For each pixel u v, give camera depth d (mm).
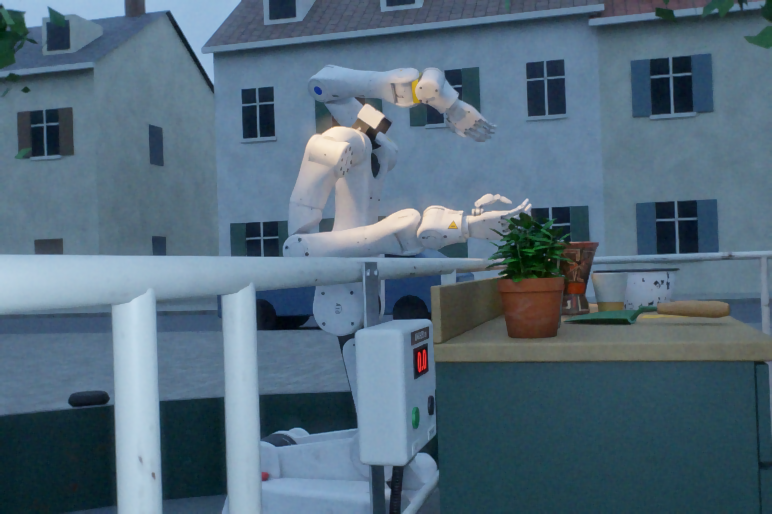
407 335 1016
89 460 3573
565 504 1306
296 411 3779
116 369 577
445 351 1334
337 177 2263
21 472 3462
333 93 2622
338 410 3782
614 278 1880
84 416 3569
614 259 3533
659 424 1271
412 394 1030
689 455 1260
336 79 2591
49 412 3512
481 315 1742
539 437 1317
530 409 1320
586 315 1697
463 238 2125
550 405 1312
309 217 2250
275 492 2322
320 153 2222
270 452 2433
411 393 1025
